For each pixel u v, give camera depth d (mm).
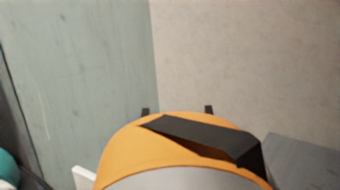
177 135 120
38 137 400
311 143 195
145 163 99
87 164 362
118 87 276
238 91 212
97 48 269
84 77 296
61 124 355
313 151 188
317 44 172
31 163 416
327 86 179
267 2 177
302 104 191
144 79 254
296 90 190
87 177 358
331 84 177
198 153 120
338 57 169
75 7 262
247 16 187
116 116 295
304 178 169
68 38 284
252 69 199
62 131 361
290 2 170
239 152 102
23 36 322
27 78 353
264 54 191
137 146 129
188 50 220
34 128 395
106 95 289
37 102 364
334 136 189
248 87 206
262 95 203
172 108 252
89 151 347
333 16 162
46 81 334
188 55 221
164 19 220
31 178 431
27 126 404
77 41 279
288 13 173
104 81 282
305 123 195
